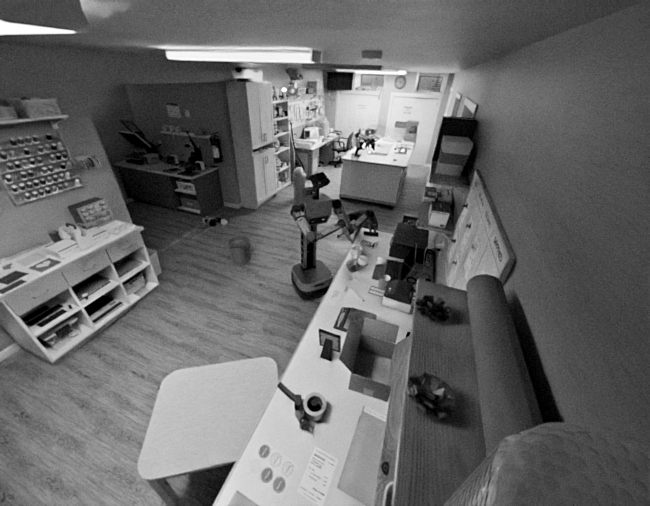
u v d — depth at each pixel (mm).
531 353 579
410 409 512
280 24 850
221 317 2941
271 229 4622
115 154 4937
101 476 1770
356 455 1140
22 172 2248
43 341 2397
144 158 4827
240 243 3870
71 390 2232
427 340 648
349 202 5706
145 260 3071
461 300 769
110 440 1942
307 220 2687
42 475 1765
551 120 747
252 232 4516
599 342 408
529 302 636
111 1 630
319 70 7374
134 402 2167
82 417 2063
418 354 614
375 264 2308
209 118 4522
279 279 3512
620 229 419
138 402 2168
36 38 1620
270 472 1094
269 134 5035
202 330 2787
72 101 2502
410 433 478
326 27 874
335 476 1092
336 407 1318
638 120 434
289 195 5930
